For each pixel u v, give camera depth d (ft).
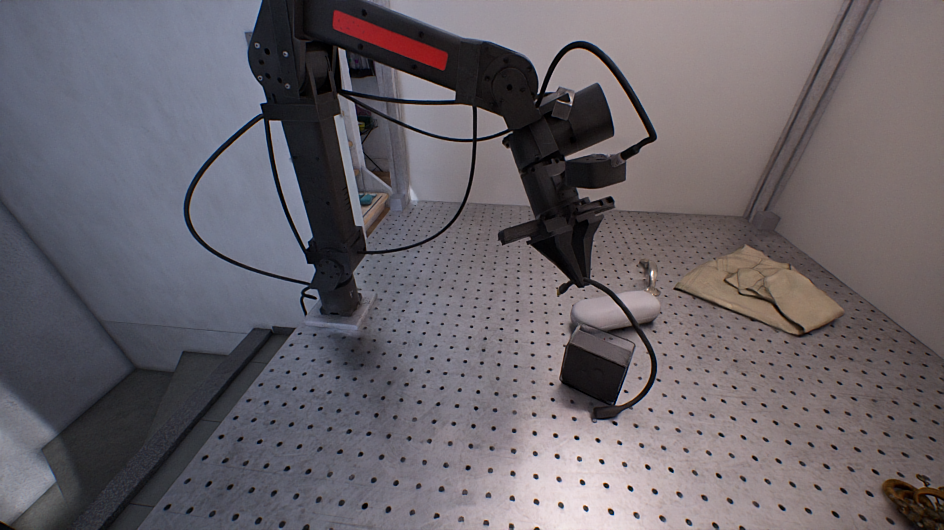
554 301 2.083
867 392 1.550
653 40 2.469
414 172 3.226
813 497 1.194
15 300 5.154
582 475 1.252
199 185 4.427
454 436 1.374
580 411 1.468
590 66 2.601
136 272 5.427
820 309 1.917
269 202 4.447
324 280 1.733
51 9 3.492
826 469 1.272
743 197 2.994
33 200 4.870
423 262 2.443
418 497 1.191
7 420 5.152
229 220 4.674
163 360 6.650
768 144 2.746
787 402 1.506
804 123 2.526
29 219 5.074
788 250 2.593
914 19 1.939
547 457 1.306
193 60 3.605
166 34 3.498
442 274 2.319
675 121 2.735
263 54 1.186
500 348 1.765
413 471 1.262
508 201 3.273
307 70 1.237
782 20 2.327
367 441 1.356
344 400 1.510
